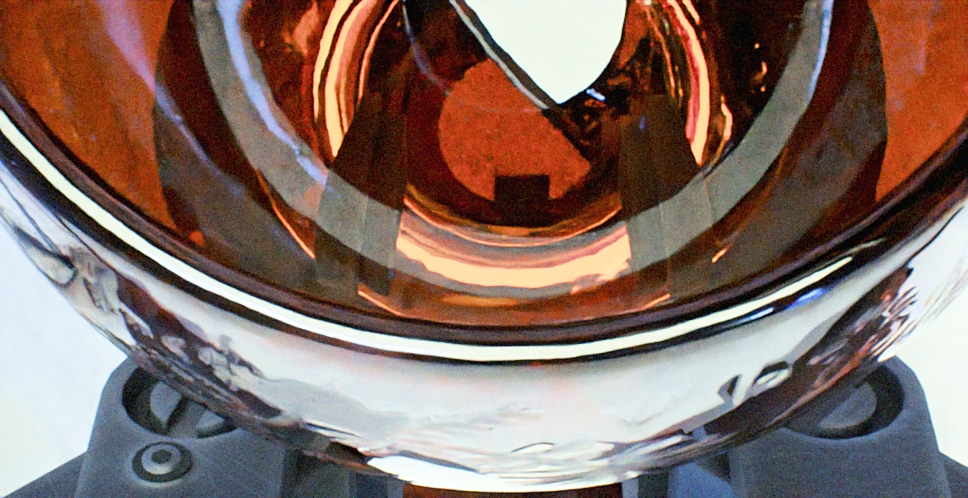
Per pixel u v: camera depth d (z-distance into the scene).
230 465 0.129
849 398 0.135
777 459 0.130
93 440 0.131
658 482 0.149
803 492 0.127
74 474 0.137
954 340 0.260
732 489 0.135
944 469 0.129
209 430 0.133
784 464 0.129
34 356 0.291
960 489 0.136
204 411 0.136
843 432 0.133
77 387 0.288
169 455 0.129
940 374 0.260
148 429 0.136
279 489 0.128
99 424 0.133
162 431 0.134
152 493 0.127
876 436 0.131
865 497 0.127
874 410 0.134
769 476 0.128
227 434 0.132
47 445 0.287
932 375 0.260
